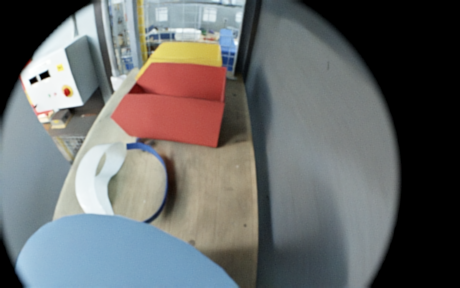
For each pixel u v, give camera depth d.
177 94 0.448
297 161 0.270
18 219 0.348
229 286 0.083
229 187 0.349
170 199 0.332
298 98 0.263
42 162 0.482
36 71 0.446
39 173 0.470
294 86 0.273
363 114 0.111
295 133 0.280
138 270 0.085
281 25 0.276
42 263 0.076
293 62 0.262
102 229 0.095
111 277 0.081
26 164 0.392
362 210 0.113
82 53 0.530
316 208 0.201
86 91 0.673
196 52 0.487
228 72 0.585
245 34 0.449
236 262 0.279
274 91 0.380
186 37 2.062
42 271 0.073
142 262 0.087
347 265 0.115
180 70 0.382
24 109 0.327
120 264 0.086
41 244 0.082
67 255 0.083
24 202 0.388
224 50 0.730
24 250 0.077
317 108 0.205
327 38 0.135
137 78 0.434
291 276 0.223
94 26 0.459
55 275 0.074
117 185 0.340
